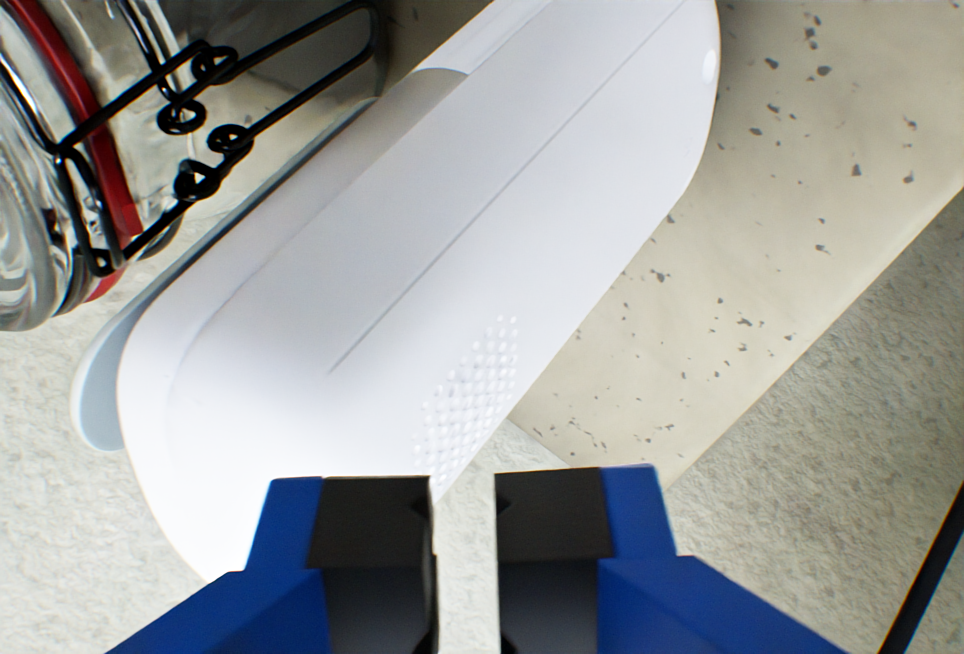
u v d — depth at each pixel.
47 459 0.309
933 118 0.203
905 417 0.400
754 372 0.271
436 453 0.160
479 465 0.346
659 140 0.188
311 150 0.181
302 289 0.141
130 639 0.085
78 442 0.314
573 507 0.102
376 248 0.146
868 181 0.220
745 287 0.255
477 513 0.338
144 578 0.301
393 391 0.145
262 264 0.143
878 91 0.206
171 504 0.153
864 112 0.210
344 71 0.229
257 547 0.098
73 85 0.188
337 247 0.145
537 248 0.164
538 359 0.181
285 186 0.156
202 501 0.145
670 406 0.295
